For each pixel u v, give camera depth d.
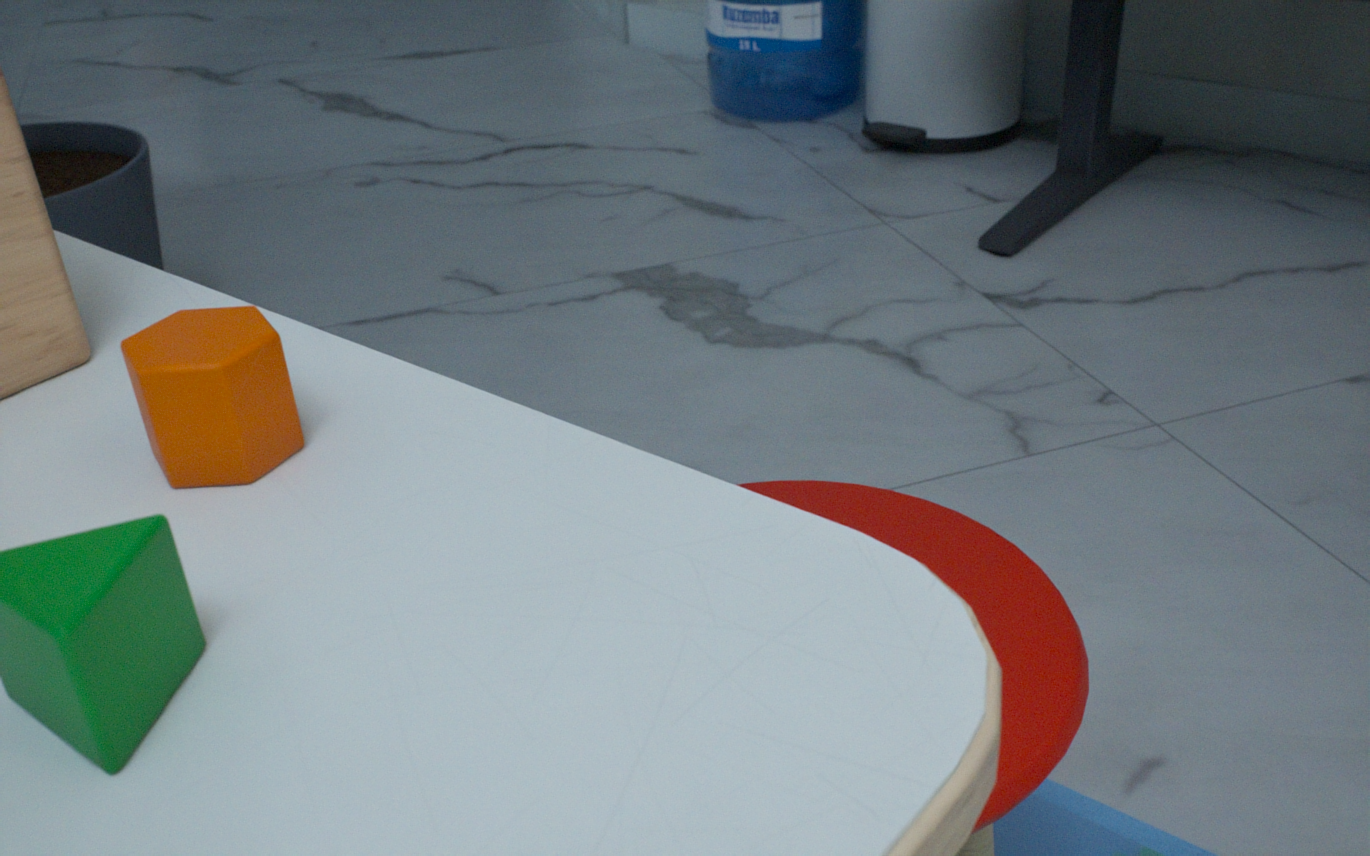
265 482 0.366
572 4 3.052
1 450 0.389
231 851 0.253
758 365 1.491
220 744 0.278
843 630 0.300
